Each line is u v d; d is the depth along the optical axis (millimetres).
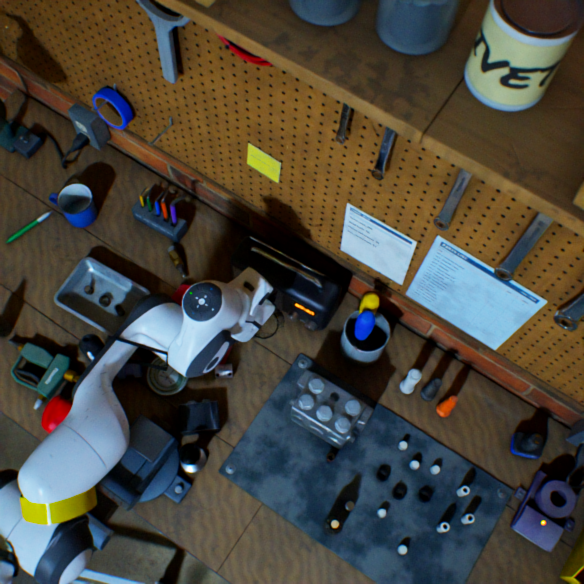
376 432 1577
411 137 689
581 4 615
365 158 1164
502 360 1456
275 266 1565
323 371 1629
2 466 2403
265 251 1579
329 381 1504
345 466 1546
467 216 1126
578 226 648
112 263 1729
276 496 1517
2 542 1059
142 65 1361
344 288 1720
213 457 1550
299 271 1524
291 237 1662
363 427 1501
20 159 1841
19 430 2453
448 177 1073
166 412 1587
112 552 2304
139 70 1380
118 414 1120
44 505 1041
